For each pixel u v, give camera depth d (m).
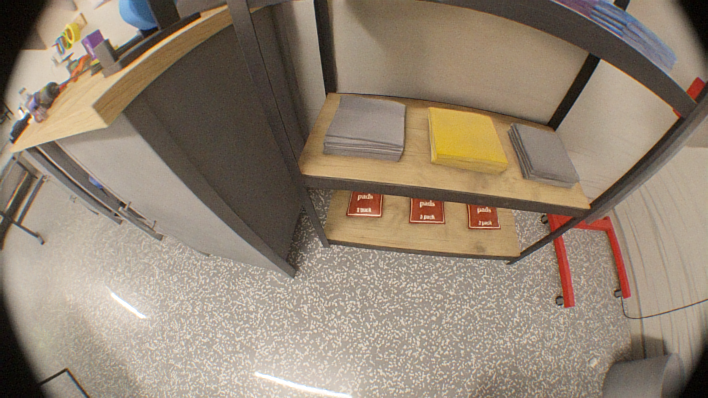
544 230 0.990
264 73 0.302
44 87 0.194
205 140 0.365
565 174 0.482
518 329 0.743
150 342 0.677
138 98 0.191
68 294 0.693
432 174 0.538
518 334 0.731
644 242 0.661
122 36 0.488
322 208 1.087
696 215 0.335
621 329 0.624
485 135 0.552
